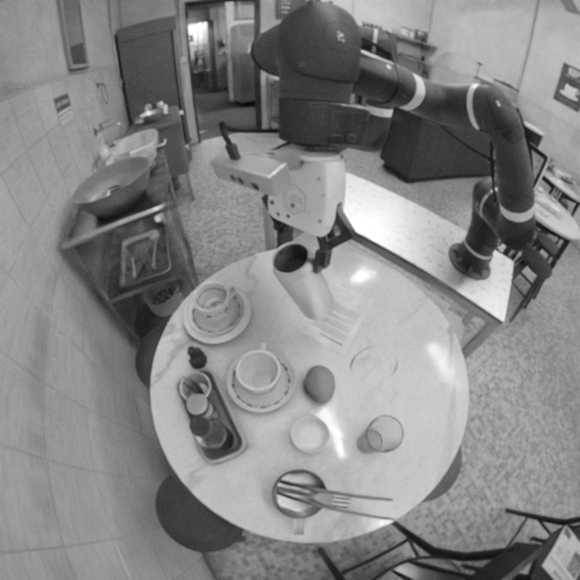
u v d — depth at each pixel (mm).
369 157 3039
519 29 1514
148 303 1225
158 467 873
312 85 221
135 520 498
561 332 1470
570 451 877
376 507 379
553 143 2085
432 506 871
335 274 743
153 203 846
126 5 1345
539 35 1326
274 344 604
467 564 600
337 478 421
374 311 669
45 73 467
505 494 831
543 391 1185
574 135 1723
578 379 1193
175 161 1931
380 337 622
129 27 1323
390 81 359
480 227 802
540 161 490
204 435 346
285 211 352
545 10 983
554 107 1798
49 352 498
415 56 3059
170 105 2224
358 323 645
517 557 188
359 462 441
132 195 772
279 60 224
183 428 468
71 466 388
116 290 1000
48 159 604
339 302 683
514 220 516
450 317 1385
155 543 502
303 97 232
